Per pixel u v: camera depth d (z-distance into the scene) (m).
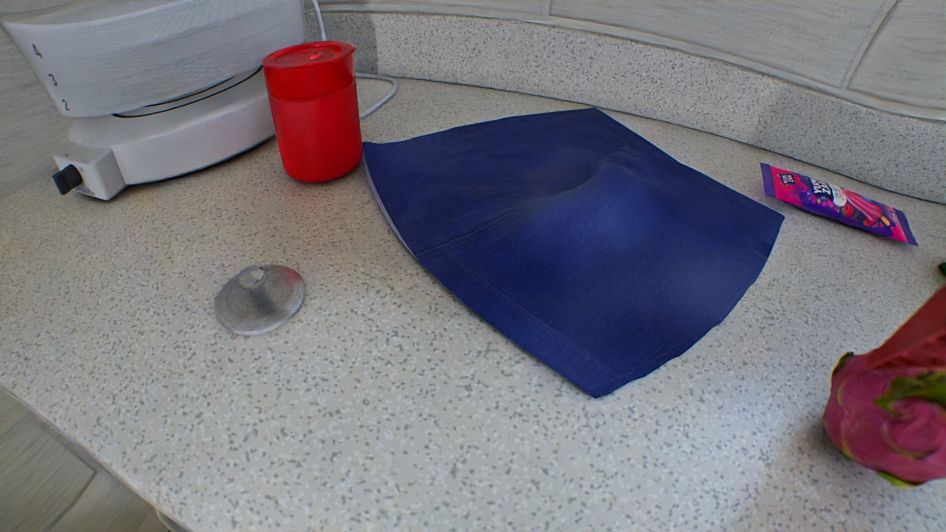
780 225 0.398
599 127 0.531
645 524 0.205
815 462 0.221
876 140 0.453
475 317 0.308
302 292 0.314
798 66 0.456
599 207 0.353
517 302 0.313
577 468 0.230
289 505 0.210
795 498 0.206
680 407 0.256
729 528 0.198
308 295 0.320
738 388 0.264
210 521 0.198
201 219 0.388
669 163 0.467
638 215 0.370
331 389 0.263
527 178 0.435
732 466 0.225
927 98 0.416
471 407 0.257
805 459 0.223
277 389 0.261
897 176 0.467
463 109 0.563
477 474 0.227
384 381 0.269
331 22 0.623
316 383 0.266
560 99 0.597
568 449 0.238
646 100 0.555
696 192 0.430
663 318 0.305
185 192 0.423
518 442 0.241
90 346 0.274
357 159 0.435
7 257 0.347
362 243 0.363
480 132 0.507
